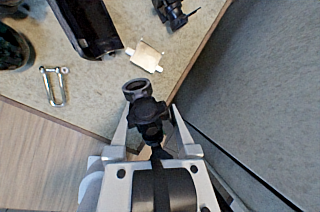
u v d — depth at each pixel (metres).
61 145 0.398
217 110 0.272
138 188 0.067
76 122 0.255
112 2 0.228
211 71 0.382
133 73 0.261
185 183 0.073
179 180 0.074
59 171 0.413
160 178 0.073
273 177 0.139
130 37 0.246
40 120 0.371
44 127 0.377
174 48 0.269
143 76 0.266
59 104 0.235
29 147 0.379
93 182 0.354
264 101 0.192
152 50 0.232
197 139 0.327
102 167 0.381
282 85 0.180
